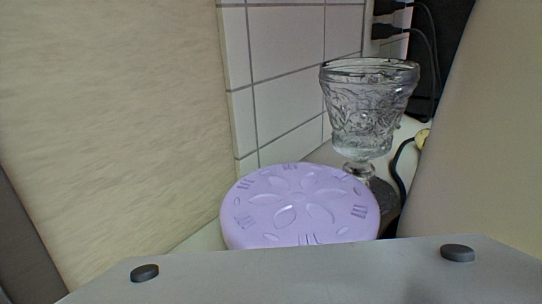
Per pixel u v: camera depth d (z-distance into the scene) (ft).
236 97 0.895
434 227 0.491
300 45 1.106
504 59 0.365
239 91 0.900
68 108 0.565
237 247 0.570
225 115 0.911
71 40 0.543
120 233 0.715
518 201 0.365
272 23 0.948
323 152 1.384
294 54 1.088
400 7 1.472
